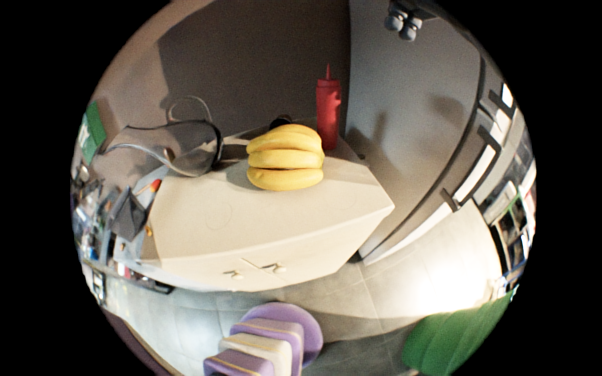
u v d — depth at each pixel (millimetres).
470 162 177
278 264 316
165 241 212
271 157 234
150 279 666
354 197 260
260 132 442
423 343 325
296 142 245
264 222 239
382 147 531
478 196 1051
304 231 225
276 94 587
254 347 284
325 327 719
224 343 270
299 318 657
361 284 899
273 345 331
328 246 316
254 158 254
